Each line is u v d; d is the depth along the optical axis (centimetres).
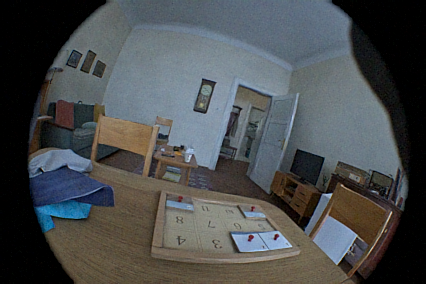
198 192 46.0
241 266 20.9
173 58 301.3
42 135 98.0
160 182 44.5
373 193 91.1
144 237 21.3
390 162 94.4
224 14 214.1
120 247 16.9
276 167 299.8
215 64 321.6
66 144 115.0
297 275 19.2
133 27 253.7
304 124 287.3
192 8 202.4
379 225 28.4
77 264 8.8
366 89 135.2
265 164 339.7
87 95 215.6
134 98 305.8
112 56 244.6
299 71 319.7
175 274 16.3
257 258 22.3
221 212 36.8
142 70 294.0
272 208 47.9
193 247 22.4
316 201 191.0
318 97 251.8
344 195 53.2
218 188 267.0
